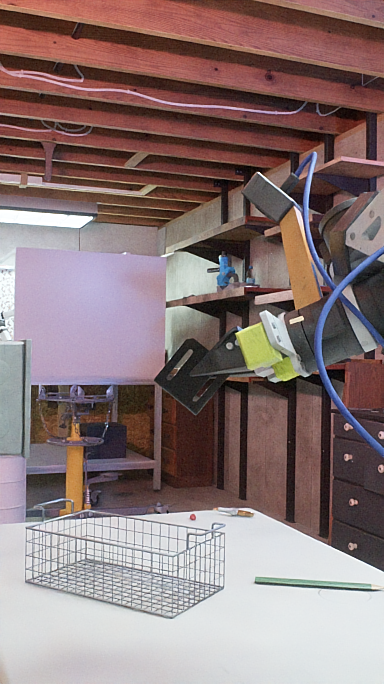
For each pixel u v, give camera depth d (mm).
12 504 3304
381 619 805
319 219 3507
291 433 4401
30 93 3776
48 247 6720
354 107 3562
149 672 663
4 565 989
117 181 5214
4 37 2936
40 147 4600
